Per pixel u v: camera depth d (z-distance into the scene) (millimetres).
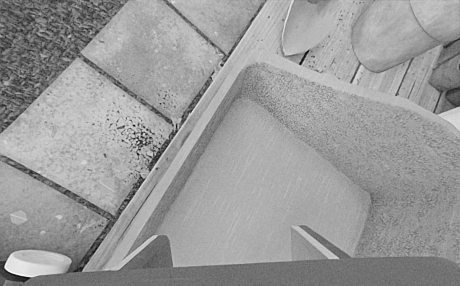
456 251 323
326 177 427
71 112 1035
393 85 530
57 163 995
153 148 1147
